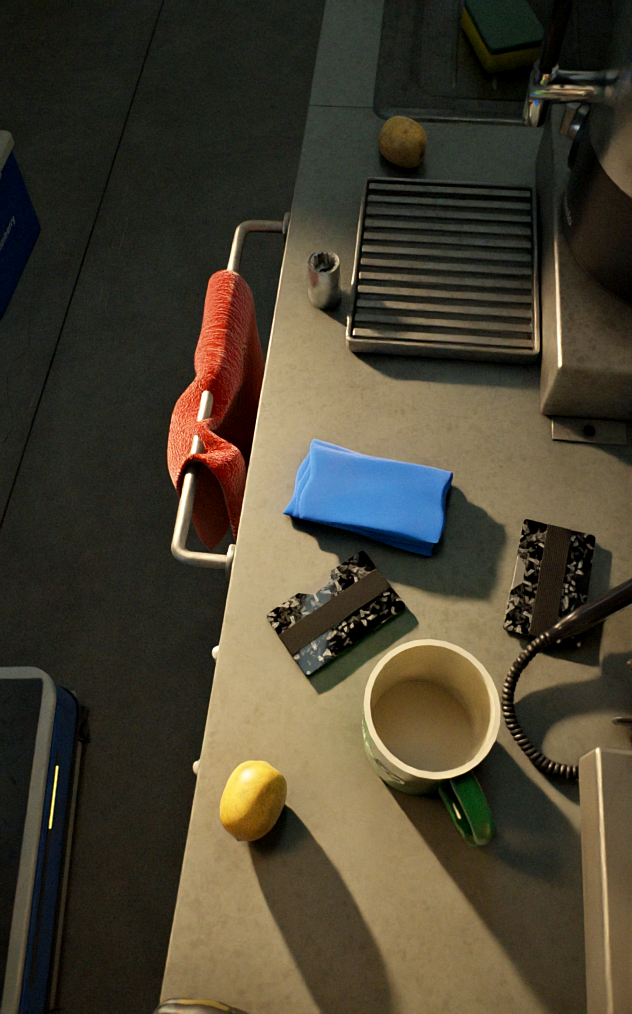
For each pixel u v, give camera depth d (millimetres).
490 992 505
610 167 586
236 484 707
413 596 625
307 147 856
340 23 948
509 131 852
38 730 1211
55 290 1955
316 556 644
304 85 2251
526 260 750
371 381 717
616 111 560
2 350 1880
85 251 2008
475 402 702
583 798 255
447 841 545
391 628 614
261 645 613
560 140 744
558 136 747
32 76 2325
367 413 702
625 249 613
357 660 604
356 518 635
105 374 1835
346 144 855
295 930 525
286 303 762
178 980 516
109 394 1809
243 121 2196
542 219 757
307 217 810
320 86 899
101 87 2289
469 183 797
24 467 1734
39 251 2016
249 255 1976
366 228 794
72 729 1314
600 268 646
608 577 624
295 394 715
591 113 611
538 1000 501
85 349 1870
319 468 655
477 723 546
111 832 1393
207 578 1598
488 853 540
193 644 1538
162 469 1715
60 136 2204
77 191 2105
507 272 744
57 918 1213
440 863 539
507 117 856
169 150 2158
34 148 2187
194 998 511
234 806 519
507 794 556
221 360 742
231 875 542
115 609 1578
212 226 2026
